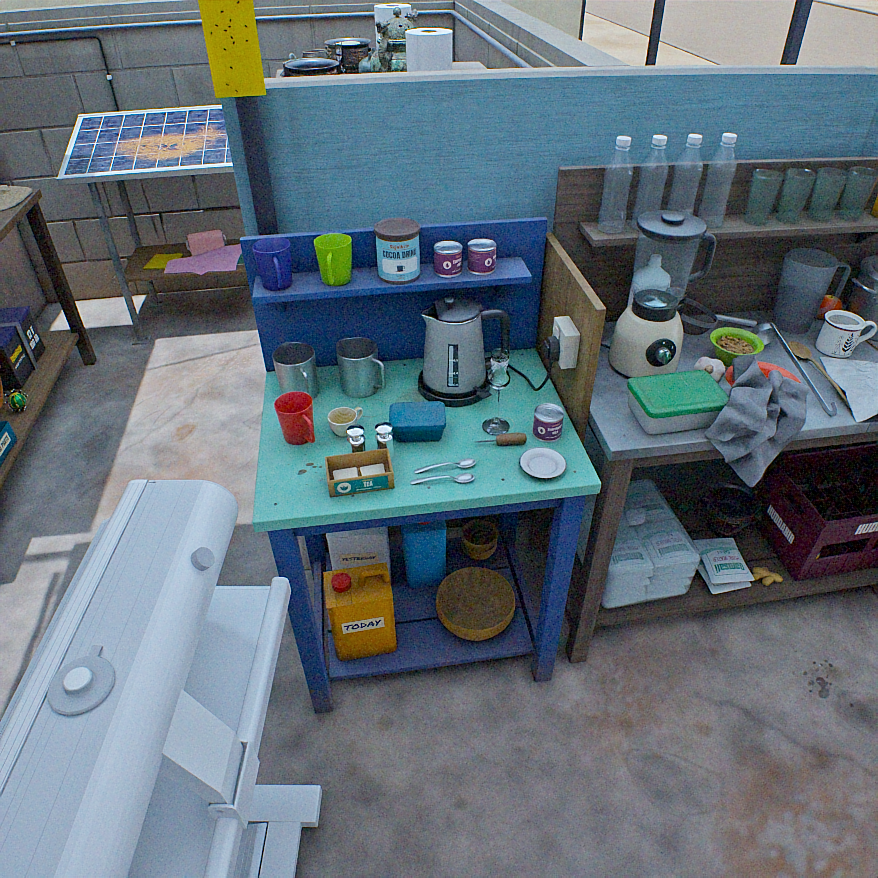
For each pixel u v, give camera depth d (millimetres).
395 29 1875
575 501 1445
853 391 1506
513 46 2197
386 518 1408
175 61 3083
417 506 1353
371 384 1620
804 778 1681
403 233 1448
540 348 1781
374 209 1618
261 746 1764
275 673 1935
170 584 1017
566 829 1599
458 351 1529
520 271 1563
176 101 3195
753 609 2096
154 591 1003
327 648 2000
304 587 1491
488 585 1974
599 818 1618
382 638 1797
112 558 1053
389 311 1669
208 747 973
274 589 1354
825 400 1534
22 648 1992
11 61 2965
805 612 2083
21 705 856
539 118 1540
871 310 1712
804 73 1564
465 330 1505
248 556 2281
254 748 1116
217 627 1319
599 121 1564
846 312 1683
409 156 1551
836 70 1606
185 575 1041
